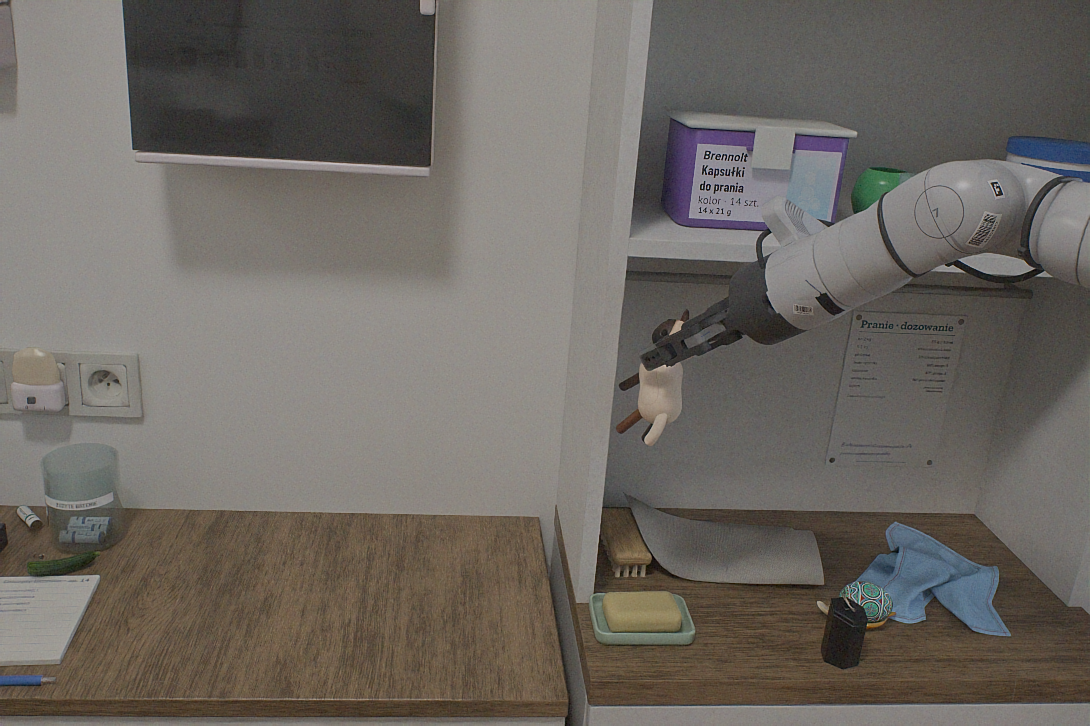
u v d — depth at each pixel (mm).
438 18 1062
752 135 967
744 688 964
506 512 1280
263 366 1182
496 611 1076
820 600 1105
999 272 974
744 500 1295
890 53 1108
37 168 1080
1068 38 1119
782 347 1223
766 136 959
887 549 1225
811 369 1237
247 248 1131
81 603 1023
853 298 784
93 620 1009
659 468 1268
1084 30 1118
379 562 1153
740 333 887
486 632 1039
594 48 1079
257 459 1224
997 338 1245
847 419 1263
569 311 1191
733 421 1253
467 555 1182
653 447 1256
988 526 1296
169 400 1187
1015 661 1019
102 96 1060
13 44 1028
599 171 1012
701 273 1180
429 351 1194
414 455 1240
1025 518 1215
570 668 1093
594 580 1058
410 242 1145
